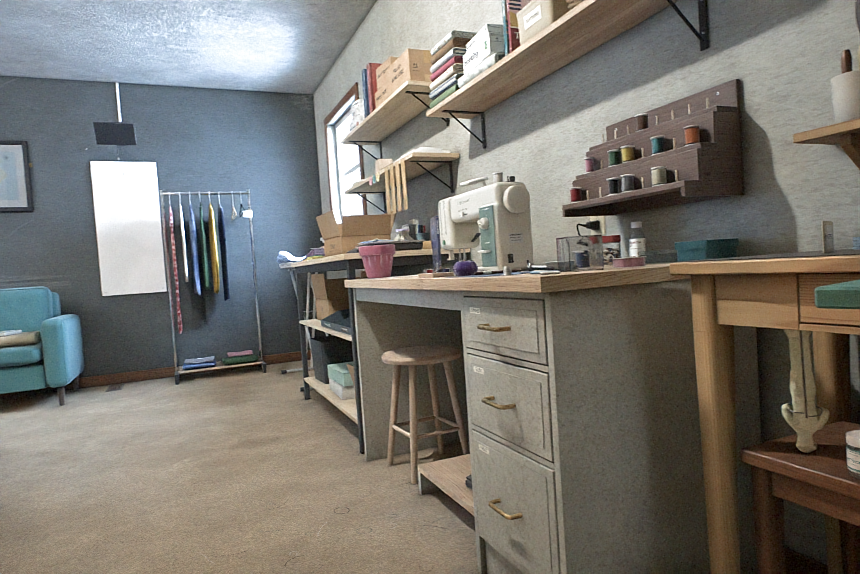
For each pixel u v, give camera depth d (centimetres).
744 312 90.8
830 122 114.5
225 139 493.6
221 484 217.8
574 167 189.0
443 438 246.6
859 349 112.8
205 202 487.5
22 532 186.2
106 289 456.7
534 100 206.9
